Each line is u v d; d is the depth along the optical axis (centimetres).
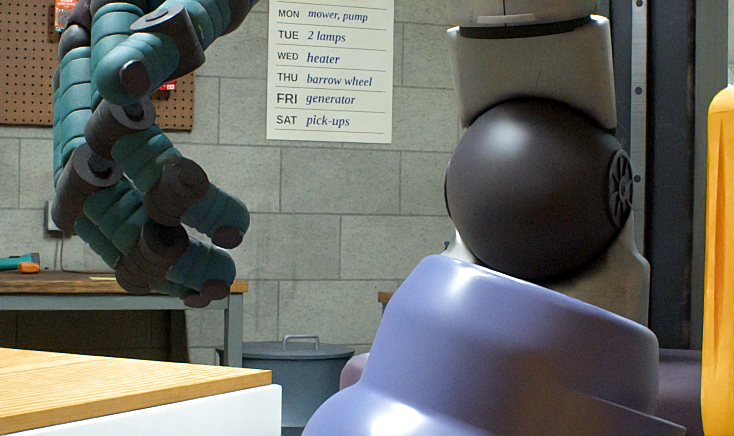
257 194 475.1
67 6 440.3
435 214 500.0
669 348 105.3
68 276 415.4
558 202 92.6
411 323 36.7
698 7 105.3
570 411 35.1
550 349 35.2
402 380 36.3
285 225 479.0
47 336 449.2
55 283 391.1
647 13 105.6
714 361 19.6
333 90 484.2
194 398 223.6
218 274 45.0
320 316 484.4
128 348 459.3
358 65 487.4
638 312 94.7
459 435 35.1
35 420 190.2
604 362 35.6
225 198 43.9
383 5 490.5
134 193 44.8
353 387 38.2
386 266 493.3
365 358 96.2
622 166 96.1
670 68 105.2
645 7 105.5
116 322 457.7
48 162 448.4
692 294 105.2
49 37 445.2
